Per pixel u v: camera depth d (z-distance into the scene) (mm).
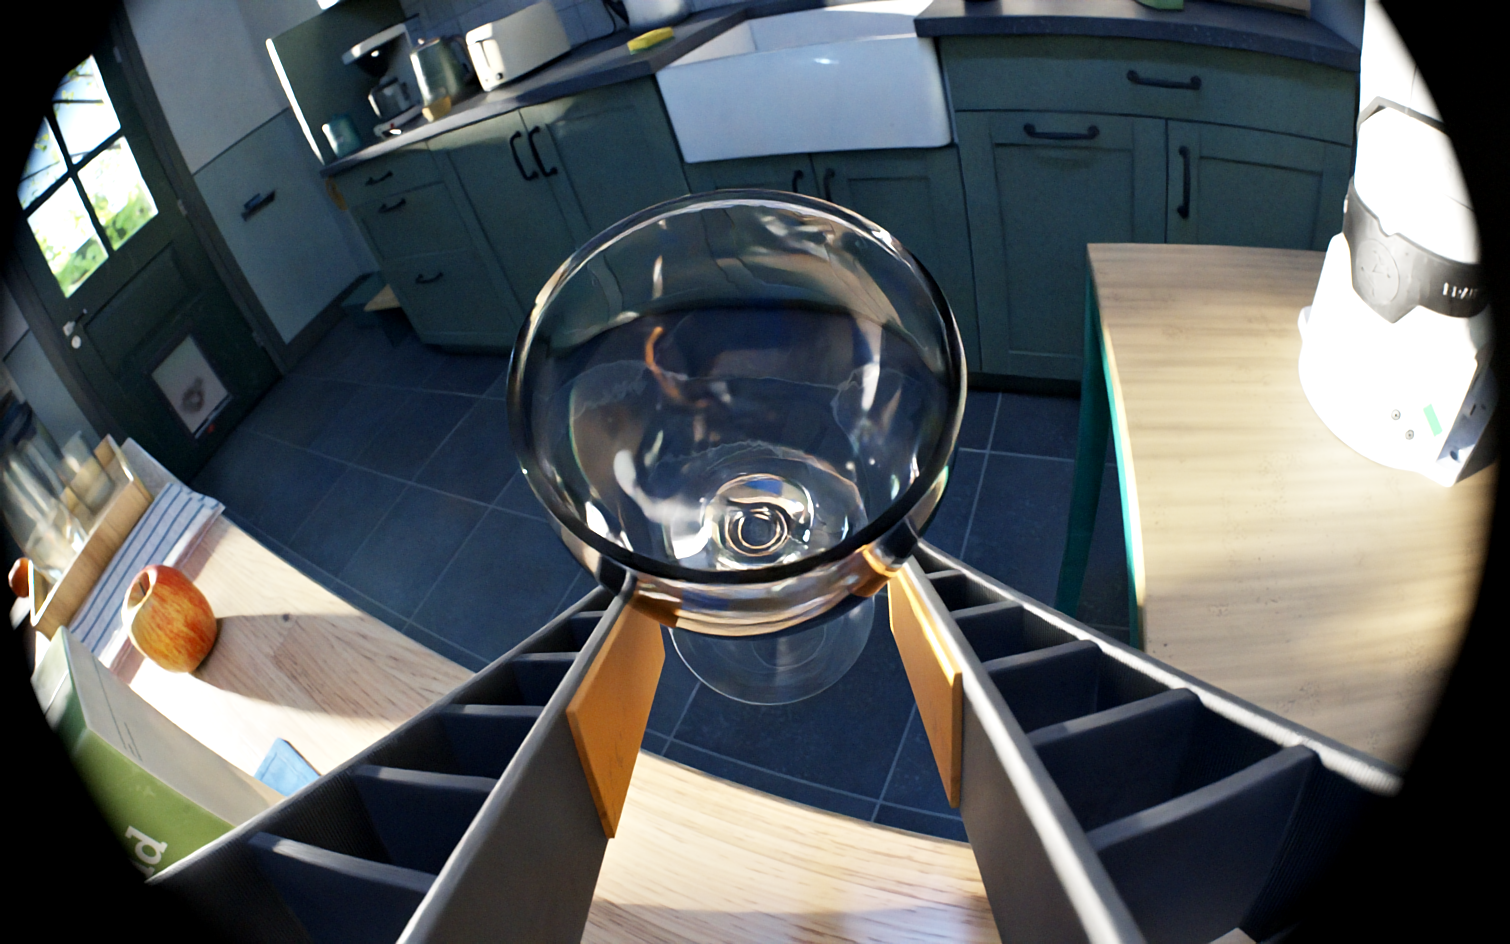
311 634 344
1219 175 948
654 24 1566
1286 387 340
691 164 1433
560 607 1459
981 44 1000
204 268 2499
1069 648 56
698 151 1376
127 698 116
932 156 1198
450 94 1702
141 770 87
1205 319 407
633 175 1524
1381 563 231
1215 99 853
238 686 322
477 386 2275
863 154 1257
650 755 249
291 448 2397
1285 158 843
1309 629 231
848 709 1117
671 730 1171
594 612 86
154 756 100
